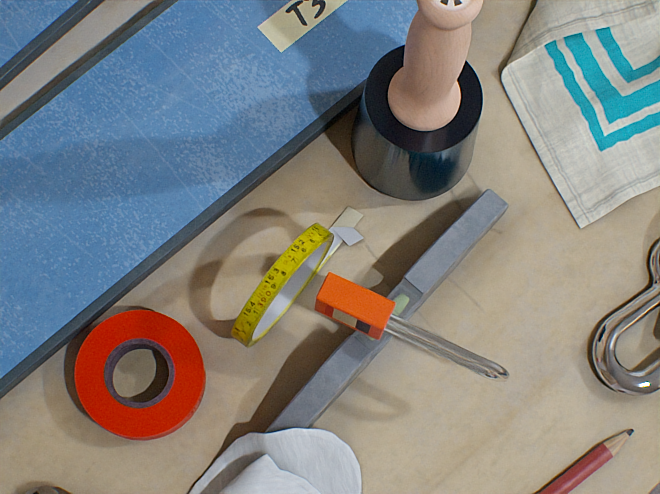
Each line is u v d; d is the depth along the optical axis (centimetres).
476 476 92.5
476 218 93.5
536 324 95.1
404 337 89.4
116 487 91.7
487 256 96.2
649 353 94.8
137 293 94.9
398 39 98.1
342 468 91.9
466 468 92.6
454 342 94.7
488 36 100.1
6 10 98.0
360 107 90.9
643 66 99.3
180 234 94.4
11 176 95.0
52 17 97.9
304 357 94.2
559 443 93.2
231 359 94.0
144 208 94.7
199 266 95.5
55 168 95.2
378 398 93.6
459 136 88.1
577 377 94.3
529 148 98.2
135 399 93.2
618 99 97.7
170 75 97.1
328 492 91.8
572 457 93.0
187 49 97.6
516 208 97.1
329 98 96.9
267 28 98.1
